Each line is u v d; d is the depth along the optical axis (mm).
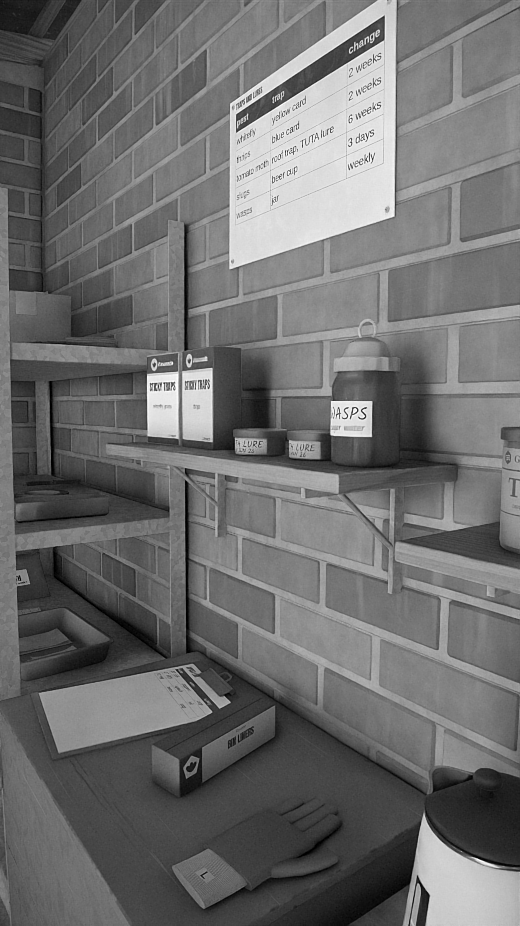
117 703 1031
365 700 887
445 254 746
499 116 675
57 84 1859
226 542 1178
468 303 720
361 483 645
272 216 1013
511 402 679
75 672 1299
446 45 727
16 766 951
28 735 933
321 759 878
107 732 937
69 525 1168
